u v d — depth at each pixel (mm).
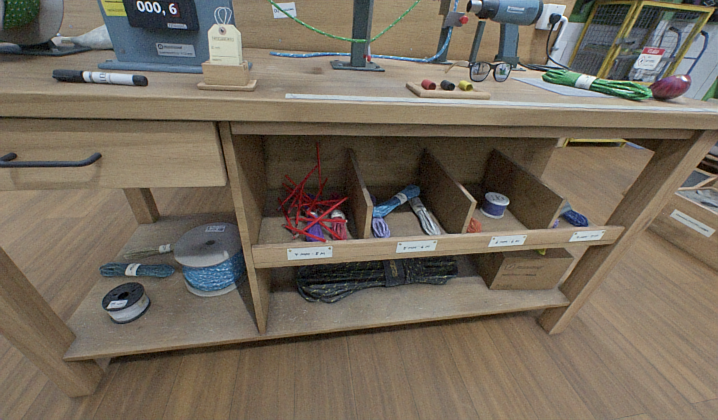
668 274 1484
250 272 699
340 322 898
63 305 1093
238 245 948
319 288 923
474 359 1032
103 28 714
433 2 1005
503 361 1033
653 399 961
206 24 560
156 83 484
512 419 882
